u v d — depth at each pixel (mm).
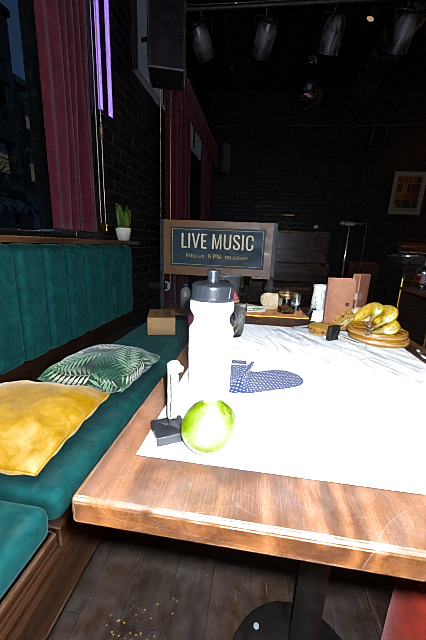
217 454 392
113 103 1950
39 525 609
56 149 1312
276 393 563
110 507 314
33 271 1224
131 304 2215
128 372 1135
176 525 306
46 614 699
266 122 5058
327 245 5046
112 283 1932
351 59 4075
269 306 1287
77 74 1412
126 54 2072
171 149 2719
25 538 576
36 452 702
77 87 1425
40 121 1531
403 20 2061
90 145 1545
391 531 296
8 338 1125
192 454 390
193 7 2246
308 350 811
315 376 647
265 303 1290
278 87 4869
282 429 452
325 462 386
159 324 1827
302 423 470
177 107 2670
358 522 305
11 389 902
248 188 5345
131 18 2089
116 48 1936
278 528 295
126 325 2407
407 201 5035
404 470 378
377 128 4568
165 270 2384
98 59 1667
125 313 2160
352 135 4929
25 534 580
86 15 1590
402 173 4948
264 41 2227
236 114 5093
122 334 2091
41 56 1203
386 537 290
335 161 5053
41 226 1666
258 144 5156
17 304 1158
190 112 2924
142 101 2387
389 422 484
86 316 1638
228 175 5166
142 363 1245
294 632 651
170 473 358
